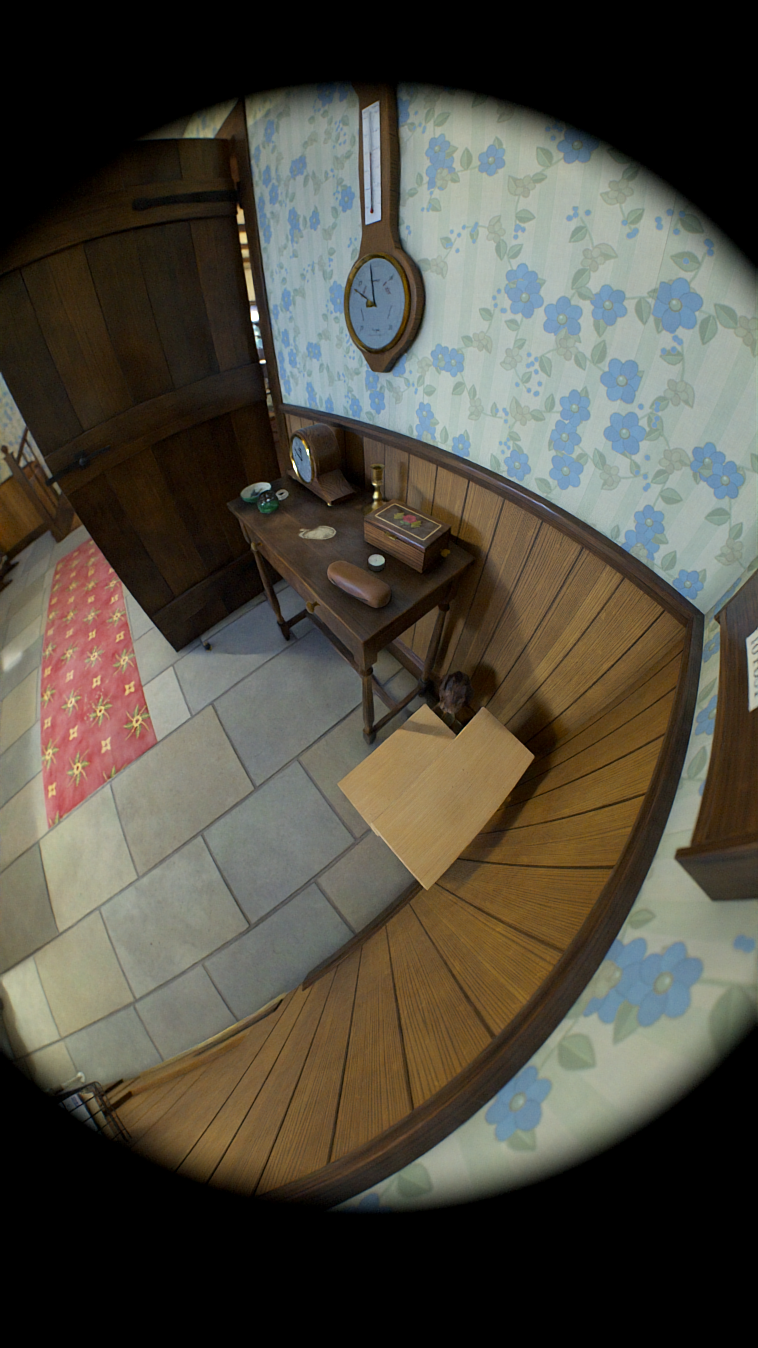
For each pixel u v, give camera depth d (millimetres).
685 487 268
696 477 247
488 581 726
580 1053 75
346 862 929
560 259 204
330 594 622
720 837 81
